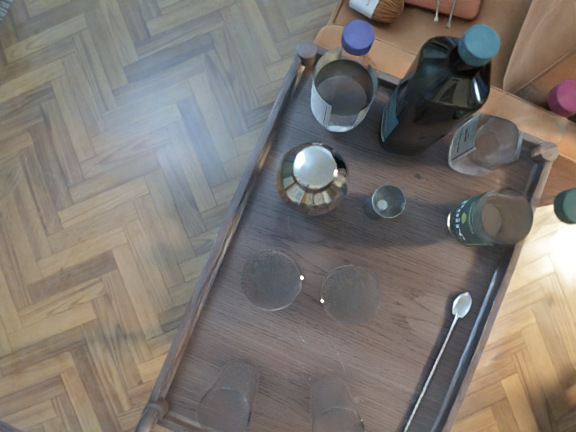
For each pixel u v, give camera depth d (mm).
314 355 660
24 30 1448
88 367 1377
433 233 671
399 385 657
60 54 1442
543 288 1389
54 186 1413
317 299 665
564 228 1401
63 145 1422
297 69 666
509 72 906
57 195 1411
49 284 1393
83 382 1374
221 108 1428
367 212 667
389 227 672
